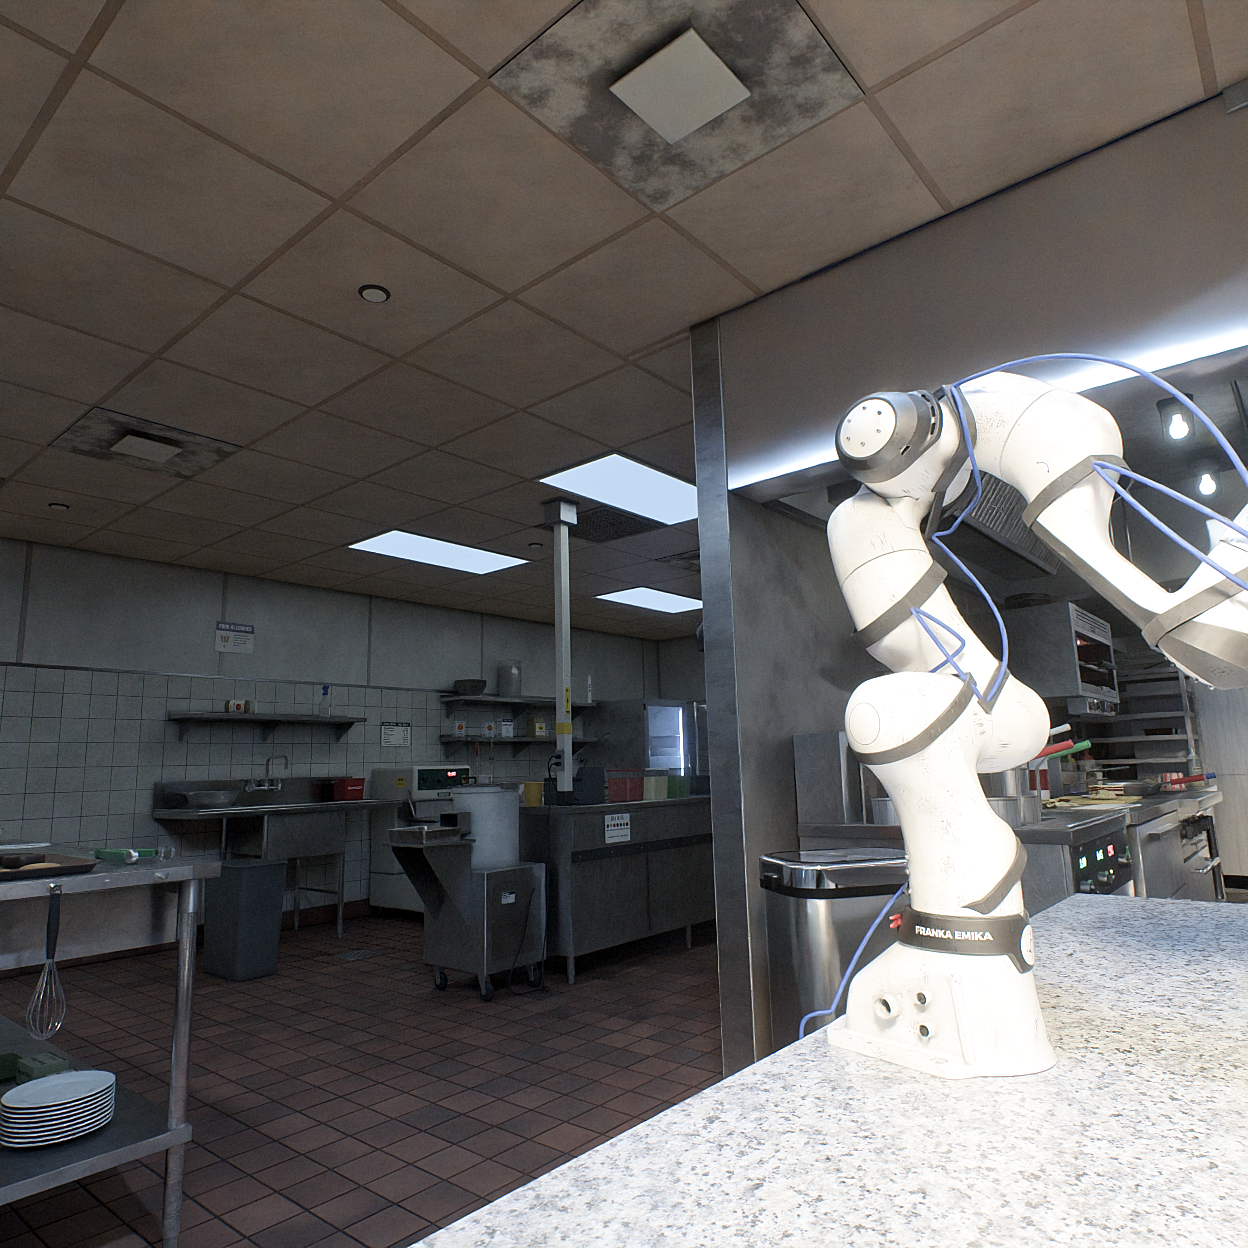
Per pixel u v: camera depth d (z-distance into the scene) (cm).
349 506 473.5
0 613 507.6
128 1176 236.8
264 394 332.6
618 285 264.9
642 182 218.2
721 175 216.4
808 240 244.8
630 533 544.1
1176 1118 68.1
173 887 211.2
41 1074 227.7
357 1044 347.7
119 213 224.6
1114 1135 65.4
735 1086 77.6
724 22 173.5
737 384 276.0
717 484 276.5
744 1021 248.0
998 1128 67.2
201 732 588.4
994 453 89.3
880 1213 55.1
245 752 610.3
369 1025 373.8
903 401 92.3
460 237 238.8
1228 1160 60.9
